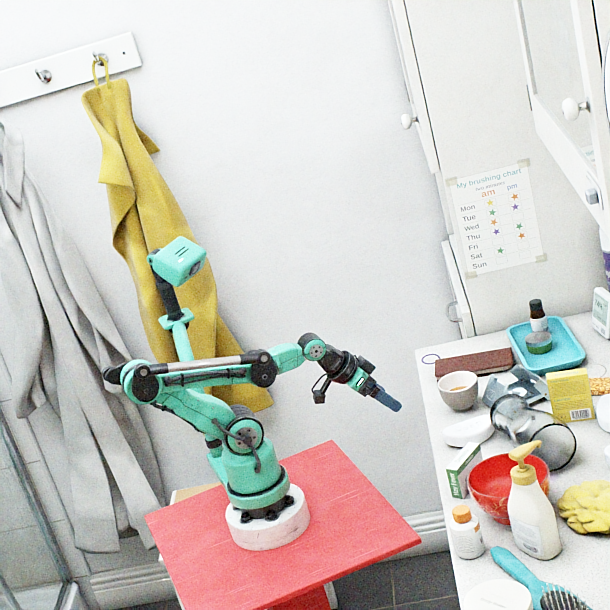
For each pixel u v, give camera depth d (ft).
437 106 6.920
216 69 8.435
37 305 8.875
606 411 6.120
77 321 9.047
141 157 8.397
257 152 8.684
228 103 8.539
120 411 9.703
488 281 7.390
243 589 5.961
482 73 6.801
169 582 10.585
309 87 8.415
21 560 10.702
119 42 8.368
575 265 7.273
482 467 5.789
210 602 5.947
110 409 9.618
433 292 9.032
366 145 8.561
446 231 8.792
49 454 10.158
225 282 9.203
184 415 5.987
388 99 8.387
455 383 6.823
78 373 9.080
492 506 5.505
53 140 8.831
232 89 8.488
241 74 8.430
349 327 9.255
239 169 8.761
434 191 8.660
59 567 10.561
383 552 5.880
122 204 8.588
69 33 8.442
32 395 9.418
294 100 8.471
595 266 7.260
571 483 5.774
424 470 9.780
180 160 8.784
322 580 5.837
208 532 6.559
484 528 5.659
